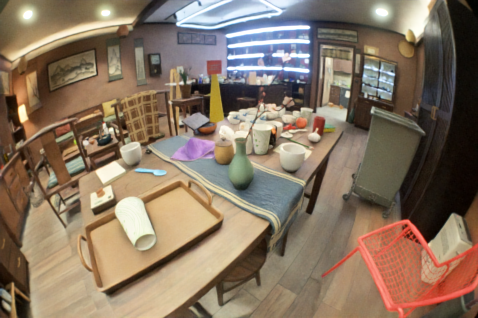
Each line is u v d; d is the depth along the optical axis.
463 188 0.444
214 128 0.921
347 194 1.432
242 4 2.730
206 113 4.335
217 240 0.358
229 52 5.403
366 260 0.520
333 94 5.827
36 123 1.852
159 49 3.662
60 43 1.577
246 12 3.257
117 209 0.334
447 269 0.244
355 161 2.144
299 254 1.049
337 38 3.172
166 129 3.469
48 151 0.847
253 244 0.366
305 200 1.527
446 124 0.529
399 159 0.963
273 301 0.779
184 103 1.848
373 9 1.562
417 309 0.383
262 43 4.396
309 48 3.622
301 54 3.917
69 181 1.080
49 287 0.511
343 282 0.804
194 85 4.235
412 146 0.847
